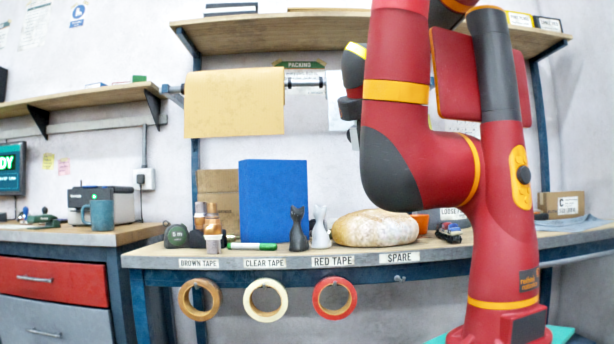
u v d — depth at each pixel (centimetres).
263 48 164.1
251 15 133.1
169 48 168.3
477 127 169.7
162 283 97.8
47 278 108.3
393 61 58.5
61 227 127.3
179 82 167.8
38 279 104.3
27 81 166.2
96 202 114.3
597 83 135.4
